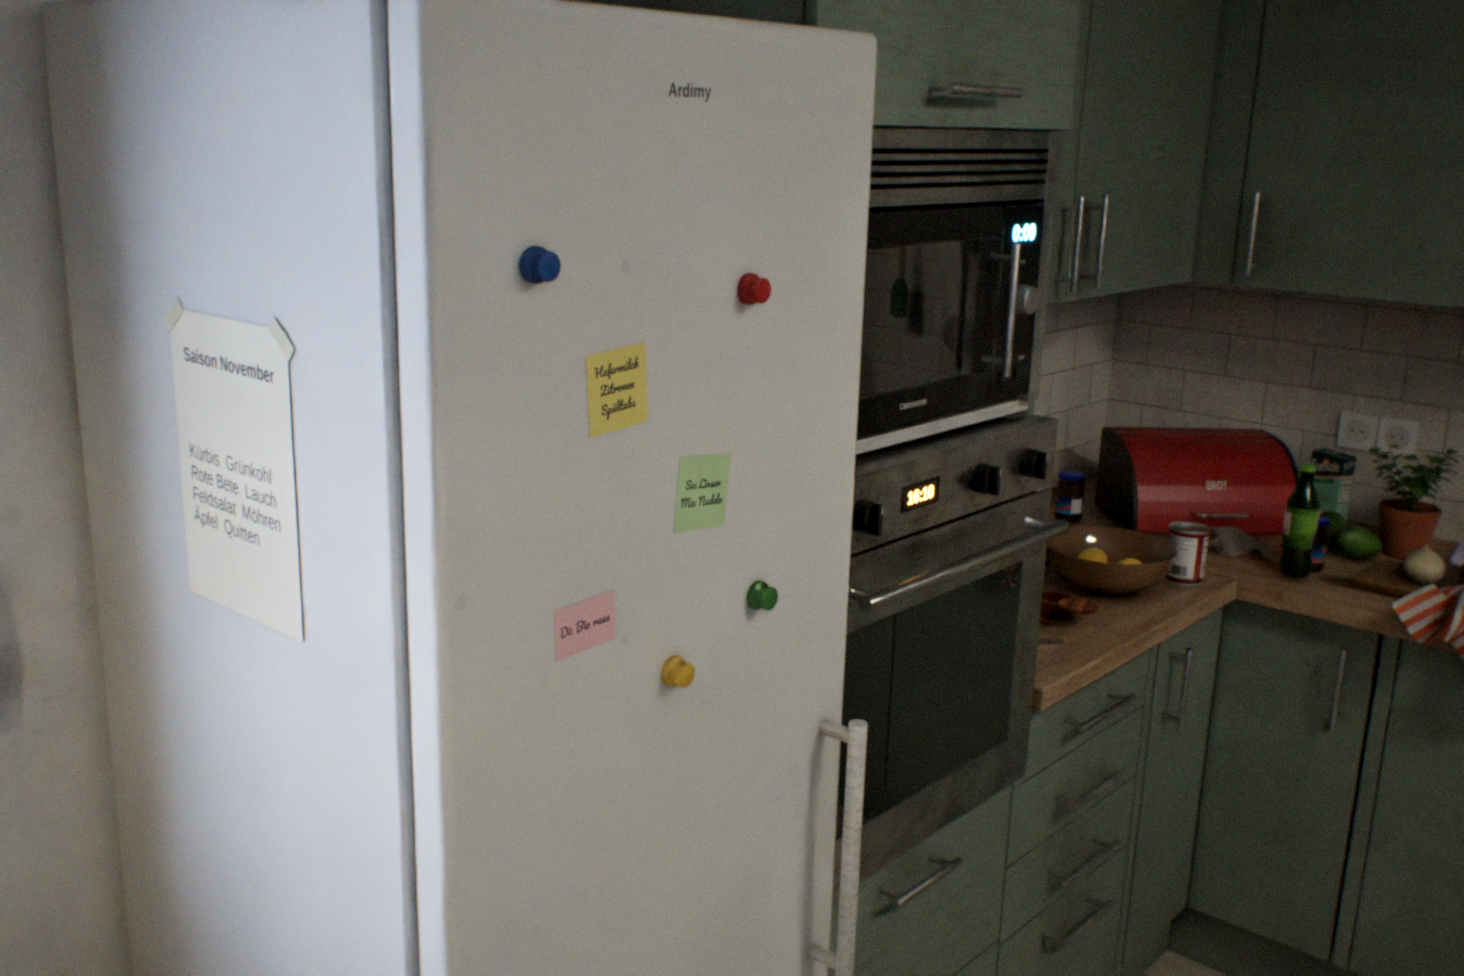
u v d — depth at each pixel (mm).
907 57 1693
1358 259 2803
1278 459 3135
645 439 1343
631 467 1336
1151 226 2824
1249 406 3339
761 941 1659
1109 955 2757
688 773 1492
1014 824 2323
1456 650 2544
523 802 1313
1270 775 2861
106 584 1613
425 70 1083
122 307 1468
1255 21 2851
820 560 1599
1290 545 2779
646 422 1339
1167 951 3142
